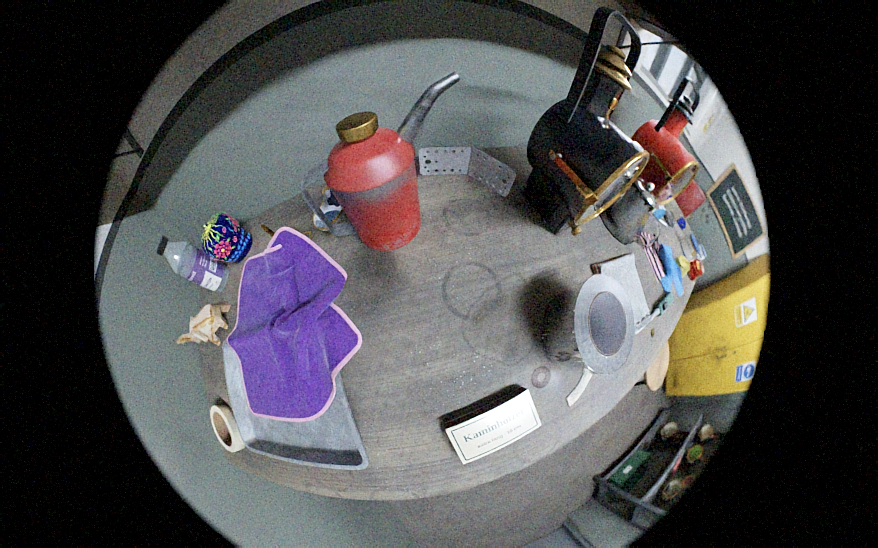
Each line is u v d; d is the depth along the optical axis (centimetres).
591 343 15.6
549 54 15.9
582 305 17.2
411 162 17.6
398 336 23.9
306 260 27.7
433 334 24.0
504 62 19.2
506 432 17.0
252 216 33.7
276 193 32.3
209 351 20.7
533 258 27.6
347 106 22.8
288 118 19.7
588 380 19.9
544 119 16.9
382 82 20.7
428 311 25.0
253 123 16.4
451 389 21.3
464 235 29.1
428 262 27.5
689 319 53.6
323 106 20.9
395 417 19.9
